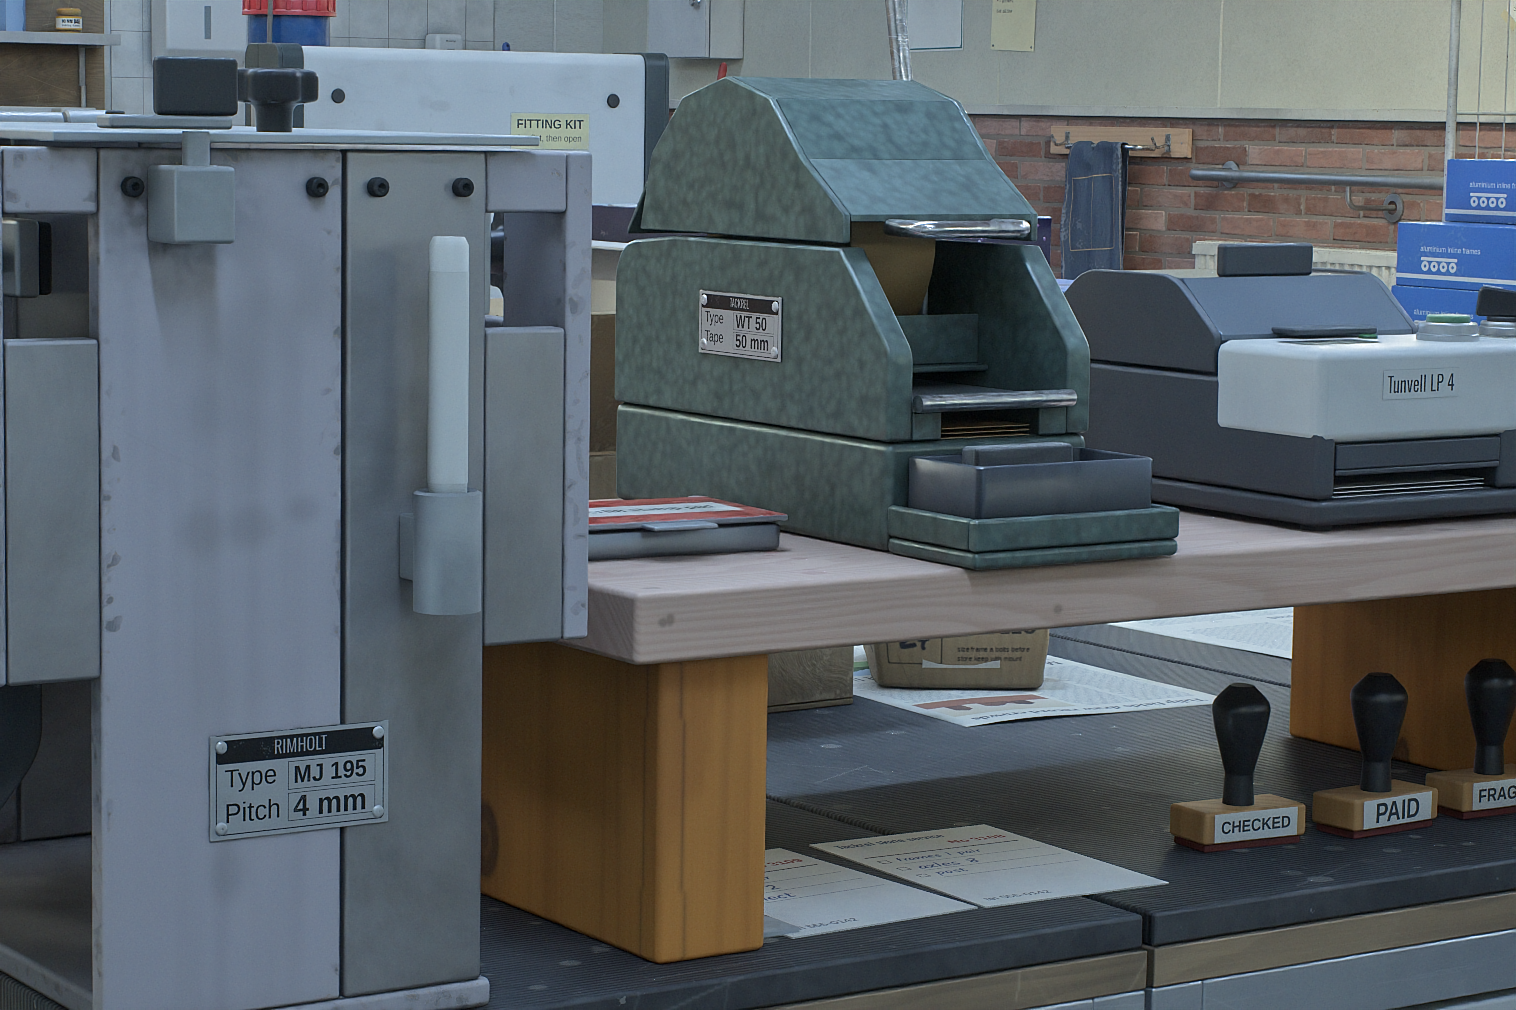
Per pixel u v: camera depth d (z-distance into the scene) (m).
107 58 11.264
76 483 1.255
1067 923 1.535
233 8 11.341
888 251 1.628
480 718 1.361
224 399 1.285
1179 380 1.723
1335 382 1.643
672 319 1.685
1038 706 2.085
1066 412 1.598
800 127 1.605
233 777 1.302
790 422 1.605
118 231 1.254
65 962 1.389
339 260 1.305
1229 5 9.549
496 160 1.338
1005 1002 1.512
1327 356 1.640
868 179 1.597
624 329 1.723
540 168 1.350
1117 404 1.763
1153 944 1.561
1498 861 1.681
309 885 1.326
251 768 1.306
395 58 4.298
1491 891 1.679
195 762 1.294
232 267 1.281
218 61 1.248
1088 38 10.060
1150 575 1.560
